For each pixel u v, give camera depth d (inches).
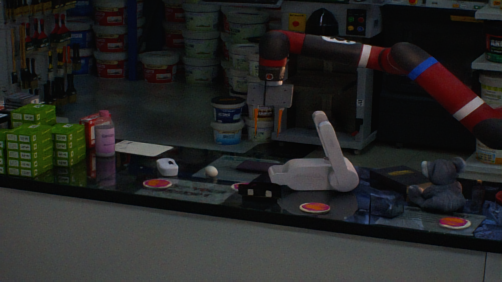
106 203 168.05
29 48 319.62
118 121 340.73
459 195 158.59
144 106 357.53
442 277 153.67
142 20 399.43
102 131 179.28
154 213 165.79
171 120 342.32
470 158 291.64
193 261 166.08
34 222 173.53
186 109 354.54
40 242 174.31
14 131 170.25
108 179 171.69
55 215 171.80
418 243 153.33
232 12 362.91
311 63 313.52
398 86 310.87
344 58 160.67
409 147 318.13
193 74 382.96
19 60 324.61
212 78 384.25
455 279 153.12
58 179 171.42
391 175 169.45
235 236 162.45
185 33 379.26
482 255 150.77
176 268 167.44
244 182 171.02
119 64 390.31
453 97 152.84
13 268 177.66
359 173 175.64
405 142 315.50
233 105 313.26
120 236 169.01
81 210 169.93
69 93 342.96
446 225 152.87
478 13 275.13
